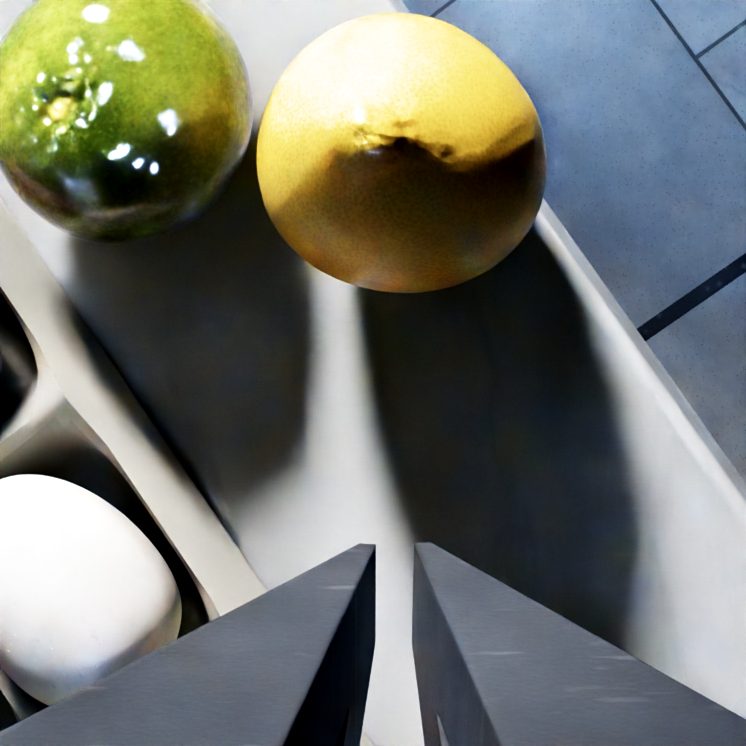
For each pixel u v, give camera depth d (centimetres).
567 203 122.2
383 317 35.8
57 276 37.5
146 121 32.1
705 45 119.1
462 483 35.6
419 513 35.9
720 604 34.5
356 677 13.0
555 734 9.5
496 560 35.6
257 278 36.4
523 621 11.7
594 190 121.6
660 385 34.7
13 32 33.2
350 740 12.8
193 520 35.8
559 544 35.2
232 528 36.9
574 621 35.3
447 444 35.7
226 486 36.9
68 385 34.7
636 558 34.9
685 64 119.6
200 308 36.7
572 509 35.1
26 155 32.7
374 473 36.1
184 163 32.7
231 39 33.7
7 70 32.8
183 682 10.4
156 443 36.5
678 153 120.1
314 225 29.9
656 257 120.9
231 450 36.8
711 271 120.1
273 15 35.9
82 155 32.3
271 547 36.7
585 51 121.1
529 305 35.1
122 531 34.3
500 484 35.5
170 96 32.2
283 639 11.3
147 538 35.4
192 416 36.9
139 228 33.6
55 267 37.5
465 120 29.1
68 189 32.7
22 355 37.1
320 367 36.2
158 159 32.4
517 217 30.7
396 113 28.2
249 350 36.5
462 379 35.5
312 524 36.5
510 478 35.4
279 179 30.0
